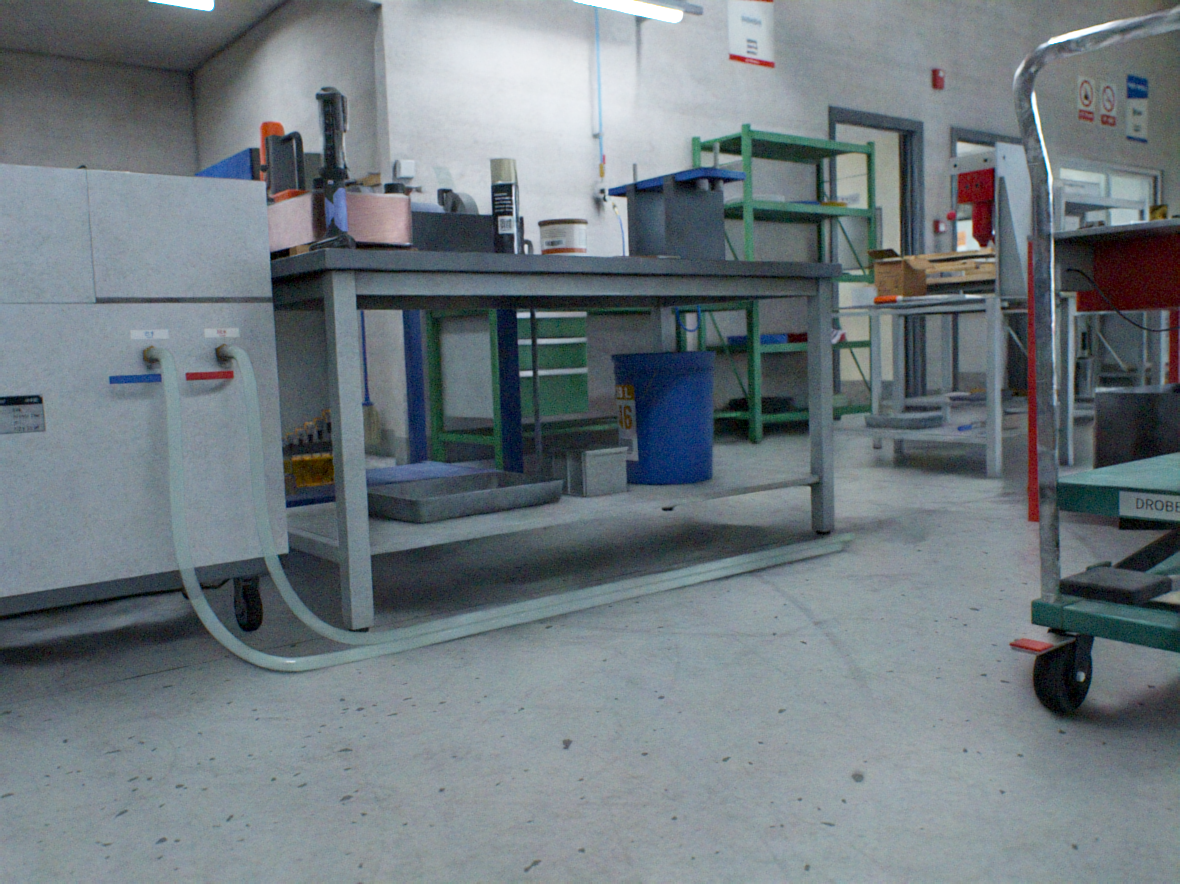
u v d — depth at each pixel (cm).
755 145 644.2
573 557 292.5
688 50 638.7
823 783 138.1
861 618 218.1
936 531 311.0
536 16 570.0
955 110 810.3
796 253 706.2
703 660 193.4
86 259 197.0
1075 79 917.3
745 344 633.1
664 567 275.0
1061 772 138.7
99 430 199.7
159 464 206.7
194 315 209.5
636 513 364.7
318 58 626.2
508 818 131.2
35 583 194.1
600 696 175.6
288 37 658.4
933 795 133.2
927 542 295.1
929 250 797.6
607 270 253.0
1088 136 935.2
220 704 178.7
